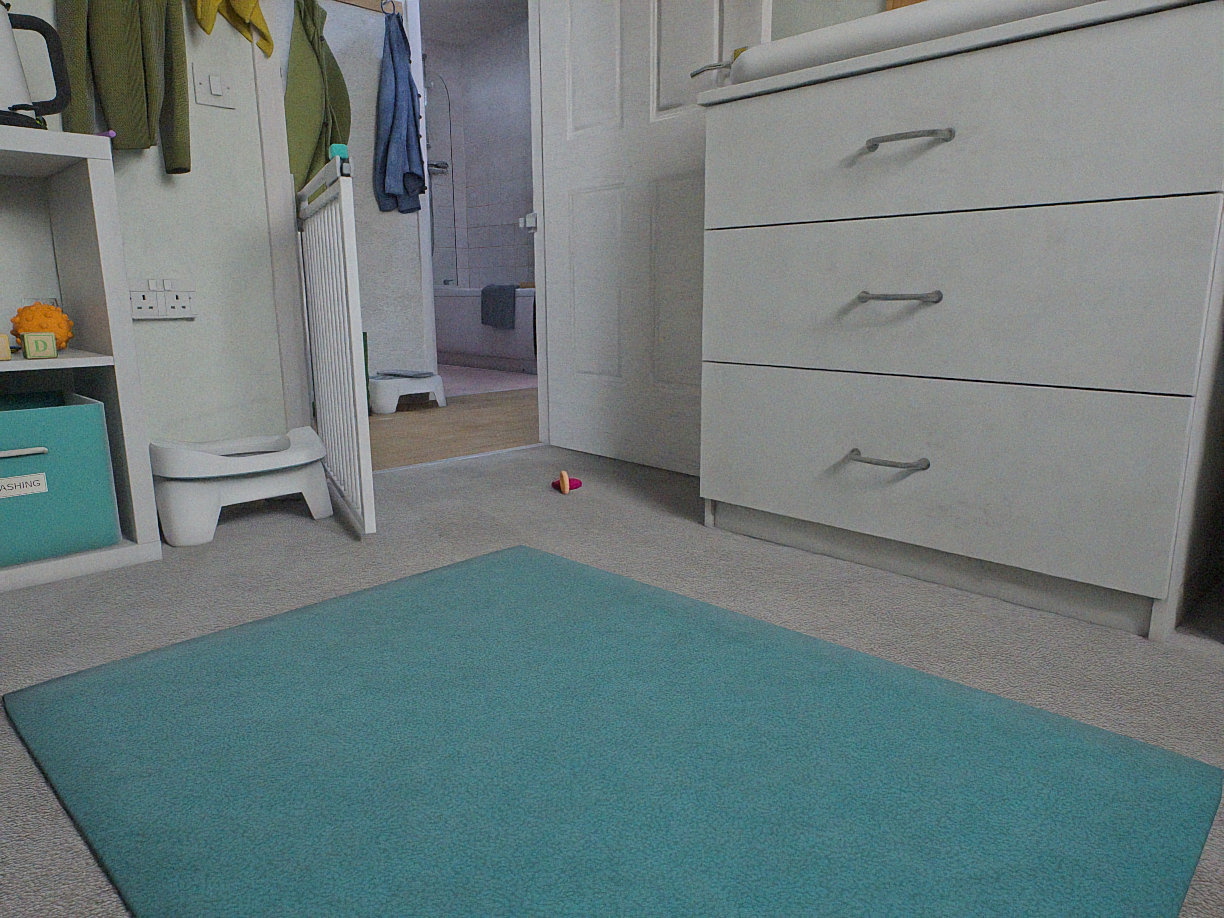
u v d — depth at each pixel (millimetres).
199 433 1939
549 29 2414
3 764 892
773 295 1542
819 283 1468
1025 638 1201
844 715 966
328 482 2212
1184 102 1054
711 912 661
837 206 1421
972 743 905
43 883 712
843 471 1490
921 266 1331
